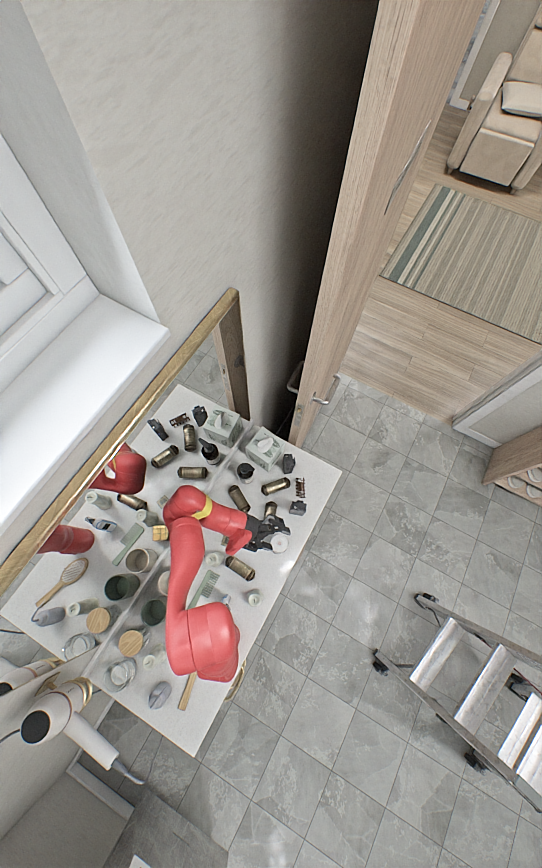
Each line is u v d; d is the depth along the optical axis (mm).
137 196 379
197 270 548
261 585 1180
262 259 741
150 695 989
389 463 2164
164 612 1137
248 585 1179
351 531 2007
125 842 987
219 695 1064
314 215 887
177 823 1145
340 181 935
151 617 1114
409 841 1526
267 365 1195
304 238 905
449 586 1912
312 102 607
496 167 2946
